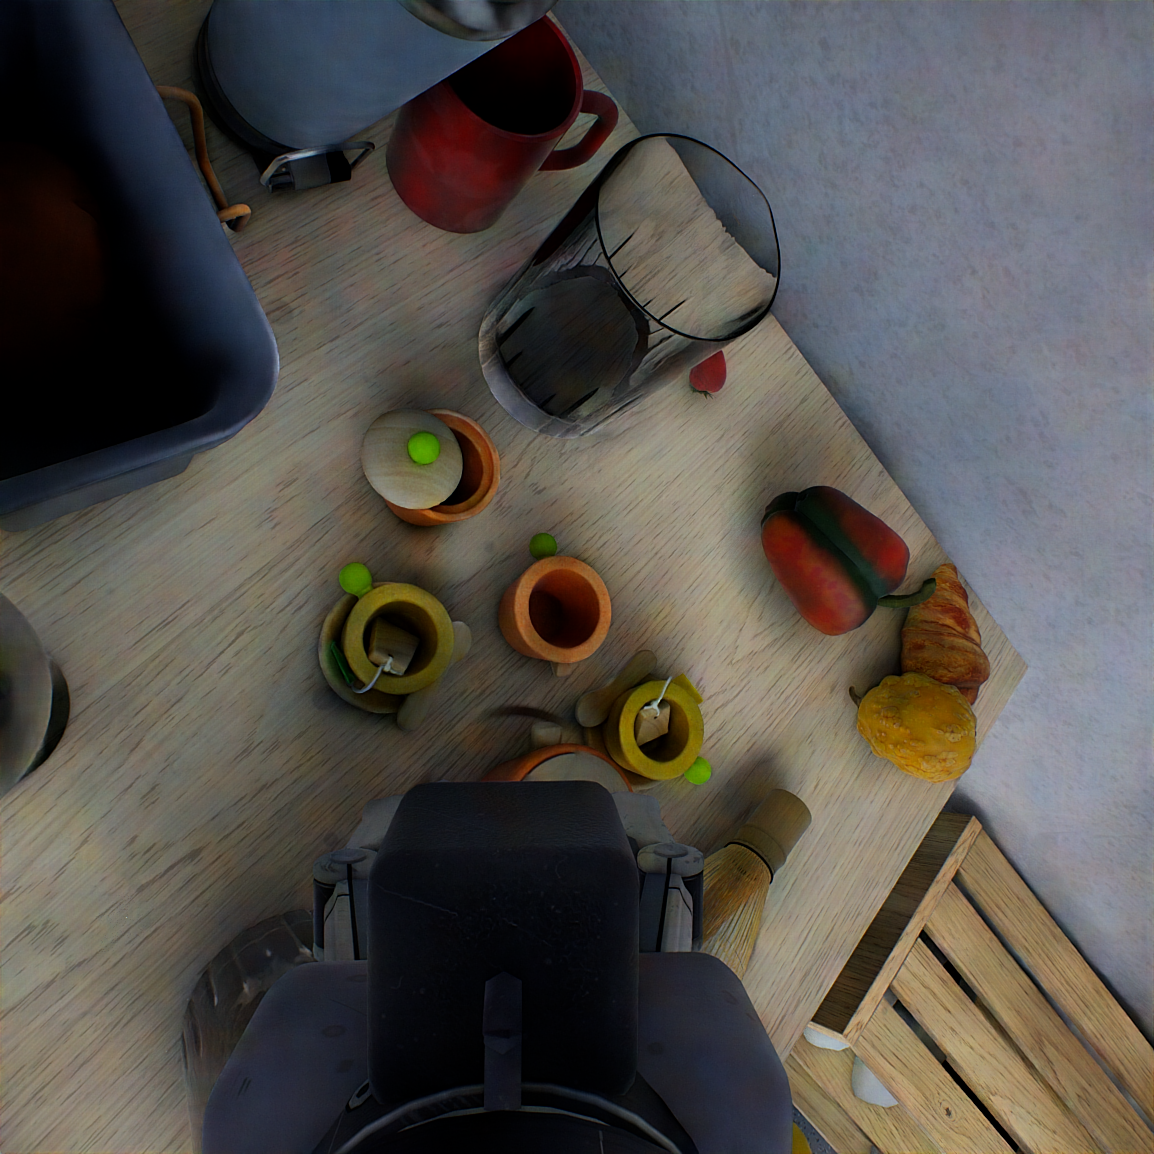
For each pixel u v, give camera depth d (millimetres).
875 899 571
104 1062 377
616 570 523
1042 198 561
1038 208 566
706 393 557
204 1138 78
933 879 997
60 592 396
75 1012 375
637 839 167
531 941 73
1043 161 546
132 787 397
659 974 96
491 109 505
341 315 472
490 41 295
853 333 726
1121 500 664
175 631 414
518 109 494
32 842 378
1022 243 587
